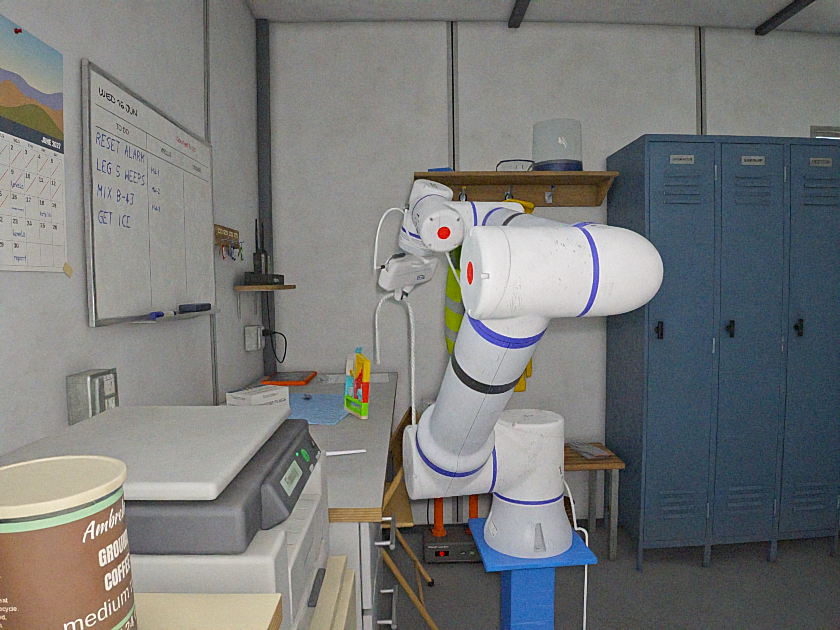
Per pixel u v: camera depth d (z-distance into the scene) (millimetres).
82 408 1062
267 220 2525
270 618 524
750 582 2141
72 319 1087
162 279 1477
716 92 2592
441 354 2636
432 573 2305
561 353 2651
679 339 2212
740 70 2588
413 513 2682
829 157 2182
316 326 2612
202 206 1778
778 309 2216
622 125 2590
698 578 2194
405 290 1480
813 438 2256
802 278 2210
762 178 2180
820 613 1901
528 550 1158
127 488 591
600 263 681
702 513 2262
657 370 2218
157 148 1447
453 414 945
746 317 2214
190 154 1676
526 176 2371
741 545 2455
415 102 2558
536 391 2660
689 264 2194
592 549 2481
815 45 2589
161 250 1472
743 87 2593
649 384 2220
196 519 590
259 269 2189
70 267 1077
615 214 2497
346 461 1315
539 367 2653
